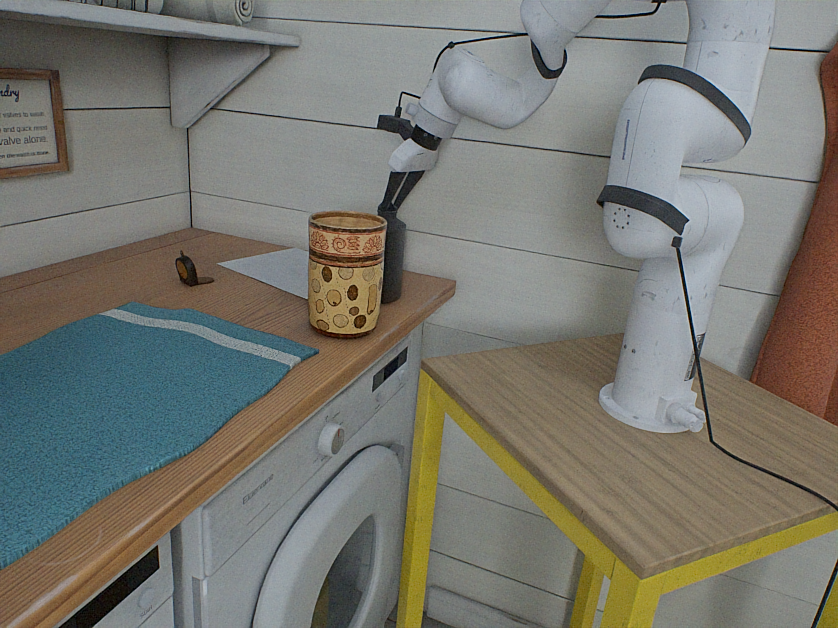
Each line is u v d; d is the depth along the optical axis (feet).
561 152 3.914
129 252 4.436
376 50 4.184
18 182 3.778
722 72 2.258
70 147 4.049
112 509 1.967
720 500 2.249
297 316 3.569
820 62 3.281
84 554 1.785
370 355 3.276
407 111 3.443
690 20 2.336
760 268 3.665
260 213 4.923
